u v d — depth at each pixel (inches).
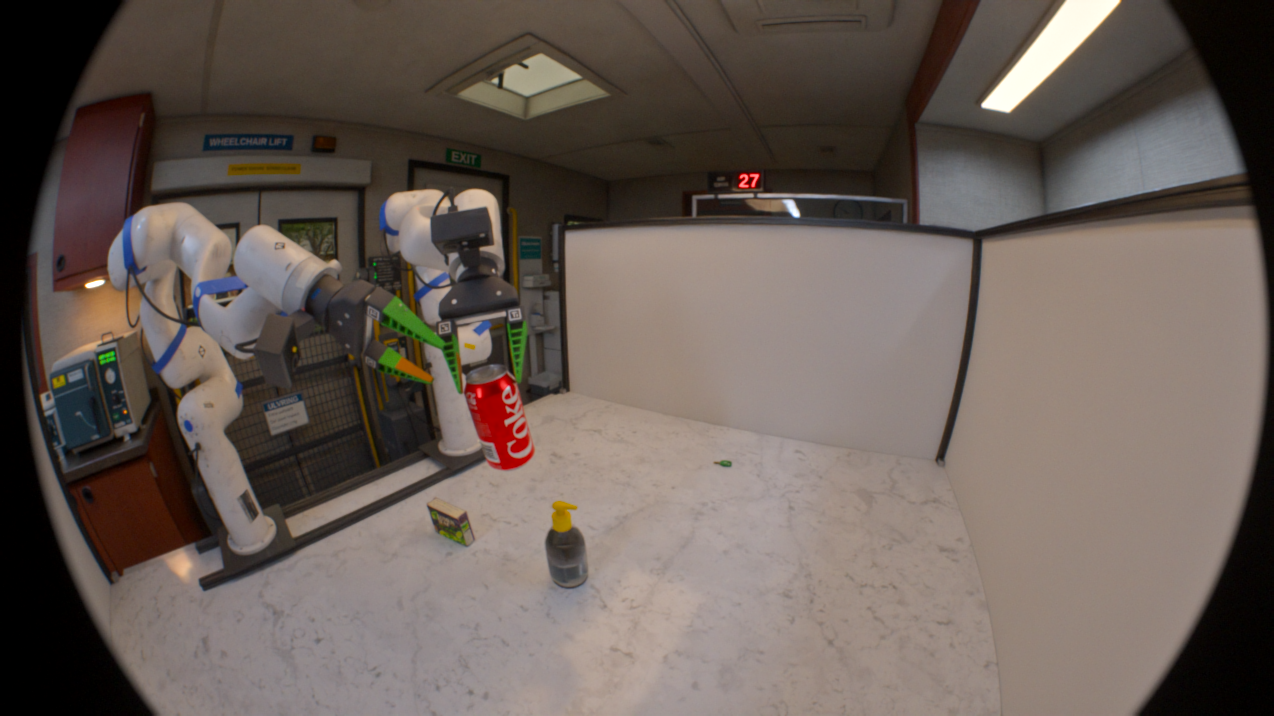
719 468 34.06
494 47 41.25
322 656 9.83
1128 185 15.29
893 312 31.92
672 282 43.25
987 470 19.85
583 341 51.44
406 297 76.76
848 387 35.44
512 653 14.20
